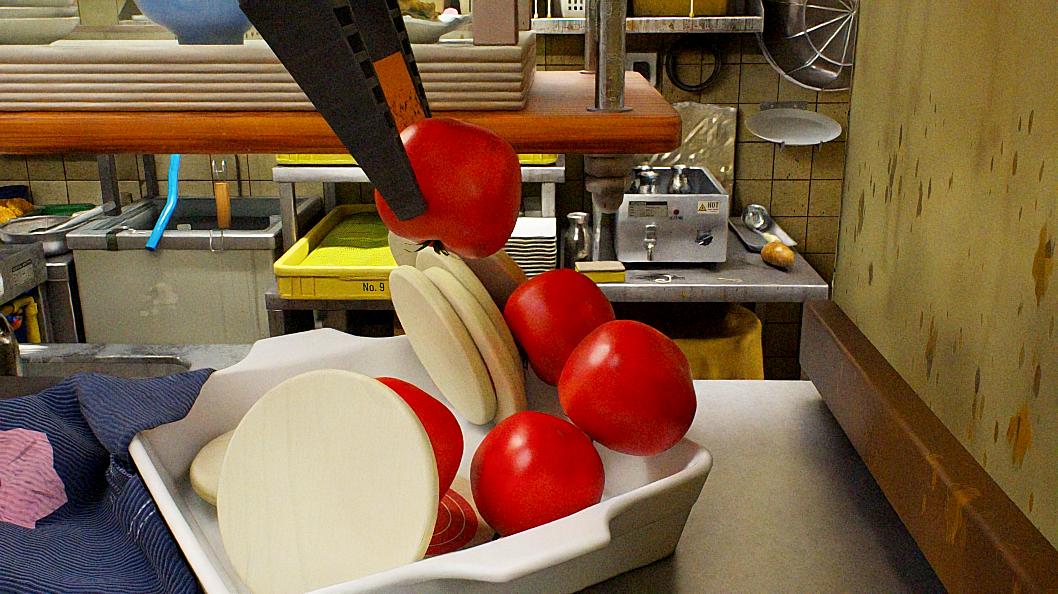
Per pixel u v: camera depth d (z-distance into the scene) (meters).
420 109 0.444
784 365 2.766
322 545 0.396
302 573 0.397
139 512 0.423
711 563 0.455
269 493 0.409
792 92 2.548
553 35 2.526
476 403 0.540
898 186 0.518
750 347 2.314
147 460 0.451
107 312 2.300
